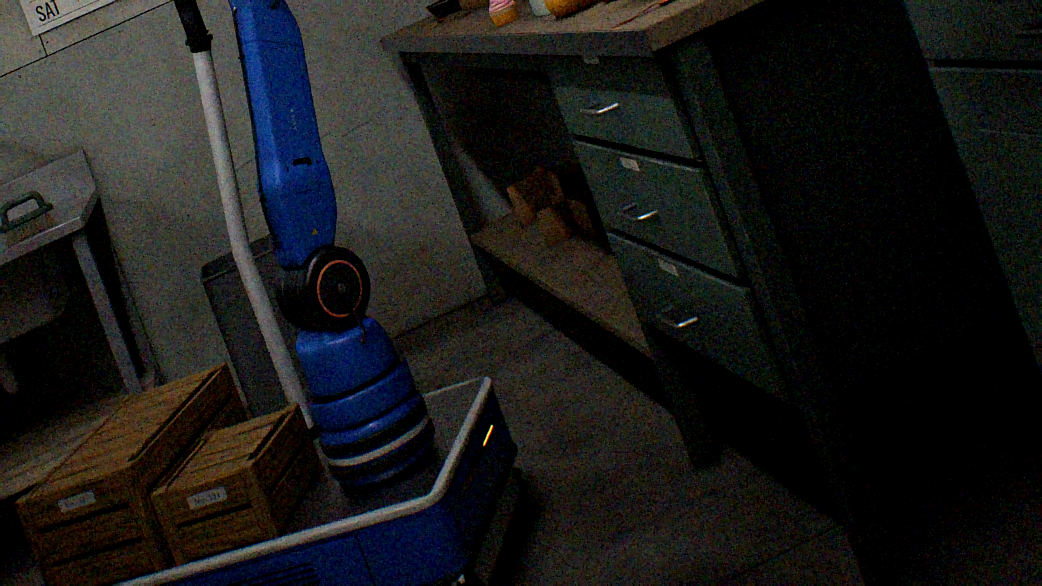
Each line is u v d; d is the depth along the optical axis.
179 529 2.560
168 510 2.559
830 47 2.050
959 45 1.577
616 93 2.296
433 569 2.378
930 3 1.604
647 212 2.370
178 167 4.532
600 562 2.526
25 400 4.481
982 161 1.615
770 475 2.565
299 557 2.459
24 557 4.021
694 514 2.547
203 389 2.916
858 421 2.620
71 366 4.494
